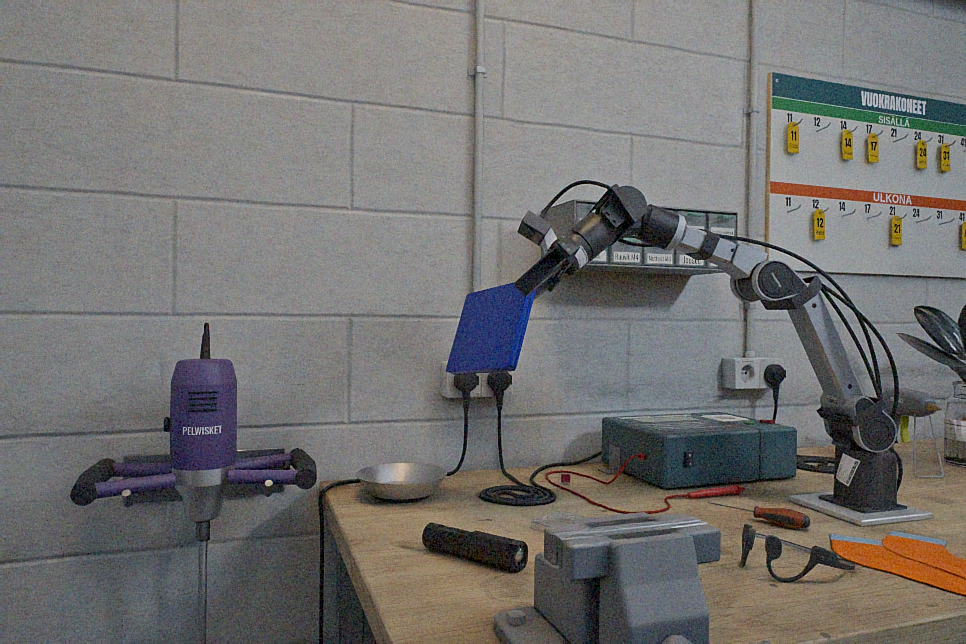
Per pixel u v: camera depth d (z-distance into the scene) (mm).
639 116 1451
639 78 1450
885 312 1701
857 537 927
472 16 1321
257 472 1033
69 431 1097
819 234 1590
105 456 1115
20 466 1074
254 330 1191
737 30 1535
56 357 1089
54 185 1085
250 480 1030
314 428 1228
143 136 1128
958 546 904
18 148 1068
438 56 1298
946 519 1026
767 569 812
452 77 1308
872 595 739
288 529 1215
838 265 1630
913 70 1723
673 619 517
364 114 1252
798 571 807
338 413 1243
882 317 1697
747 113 1544
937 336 1438
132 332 1126
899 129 1692
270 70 1195
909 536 935
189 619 1161
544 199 1378
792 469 1261
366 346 1259
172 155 1143
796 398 1607
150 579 1140
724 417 1401
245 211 1184
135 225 1125
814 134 1599
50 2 1080
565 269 962
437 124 1299
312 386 1226
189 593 1161
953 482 1262
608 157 1427
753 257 1029
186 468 1013
